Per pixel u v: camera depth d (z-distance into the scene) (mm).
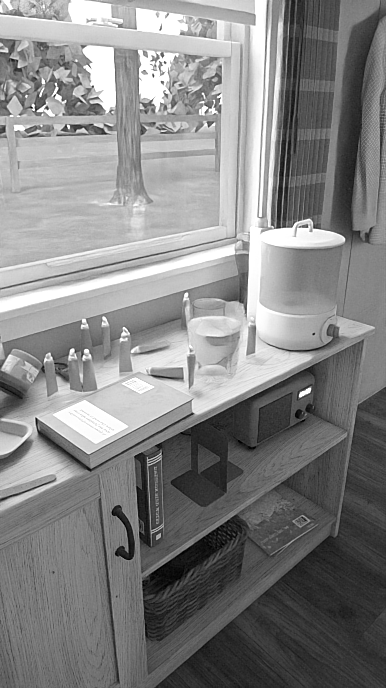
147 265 1328
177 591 1182
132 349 1214
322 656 1267
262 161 1436
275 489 1708
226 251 1460
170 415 911
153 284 1296
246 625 1346
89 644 972
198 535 1110
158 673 1191
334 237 1151
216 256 1408
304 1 1183
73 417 881
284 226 1466
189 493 1226
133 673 1089
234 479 1275
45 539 816
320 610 1386
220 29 1346
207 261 1373
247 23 1280
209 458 1352
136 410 903
